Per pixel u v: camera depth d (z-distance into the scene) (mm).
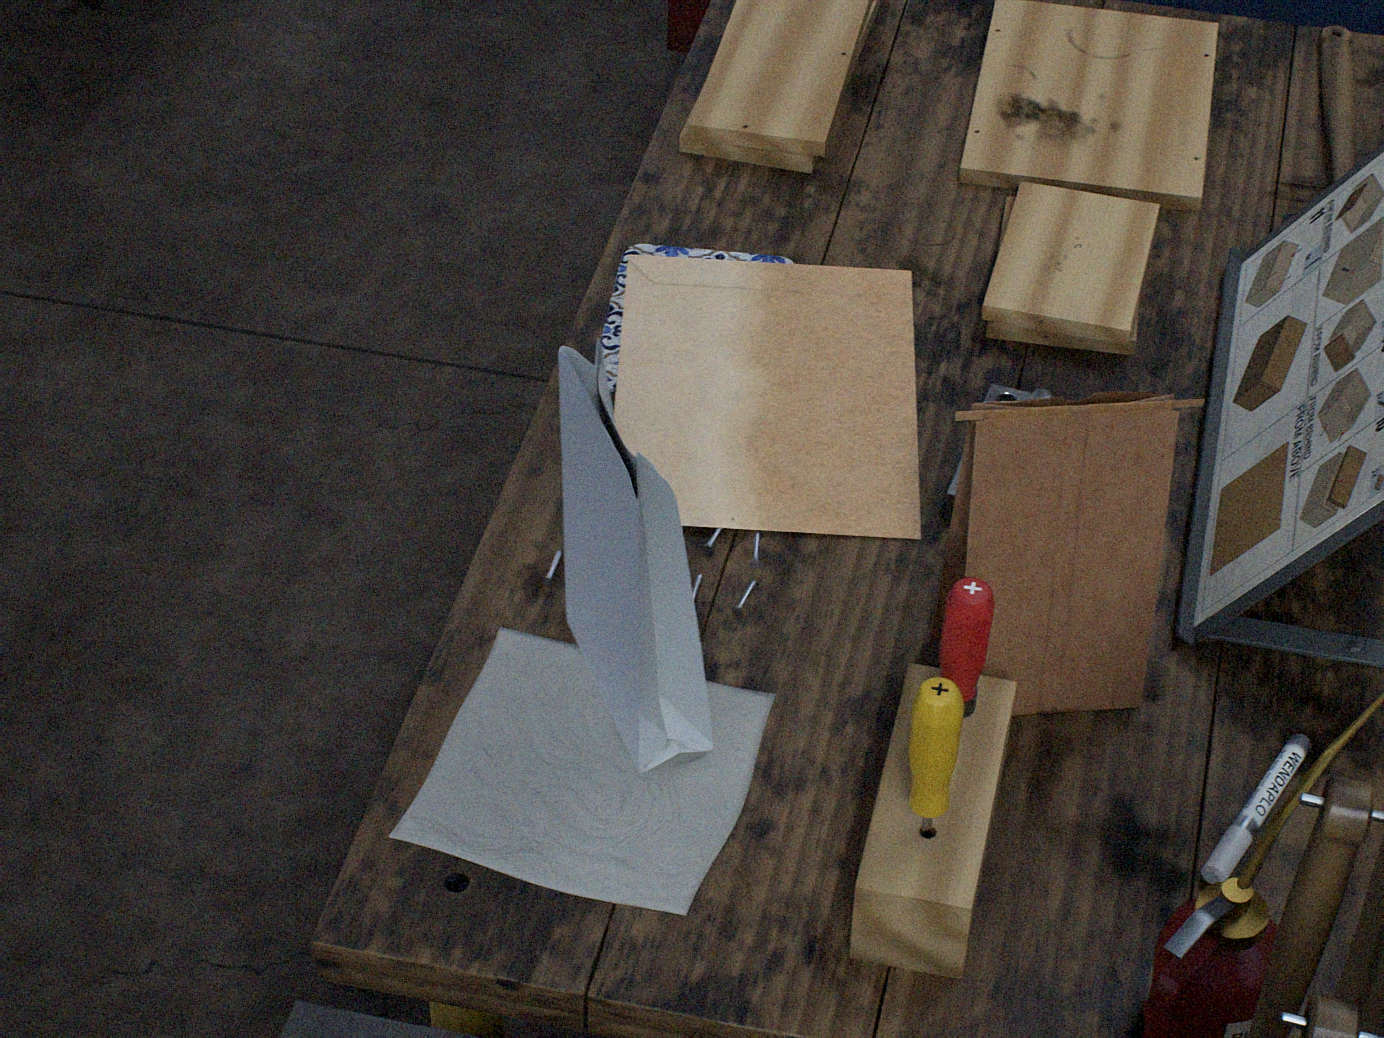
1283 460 1852
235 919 2651
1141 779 1730
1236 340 2038
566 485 1726
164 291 3386
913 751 1544
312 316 3354
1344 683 1797
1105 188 2188
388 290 3396
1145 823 1703
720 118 2221
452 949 1618
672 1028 1599
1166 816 1707
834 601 1845
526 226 3501
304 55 3787
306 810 2757
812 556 1878
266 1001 2579
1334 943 1635
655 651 1688
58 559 3023
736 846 1682
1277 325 1992
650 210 2174
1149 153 2222
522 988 1605
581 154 3623
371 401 3236
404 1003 2580
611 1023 1609
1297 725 1768
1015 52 2330
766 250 2138
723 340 2043
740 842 1685
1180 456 1964
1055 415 1625
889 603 1845
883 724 1761
